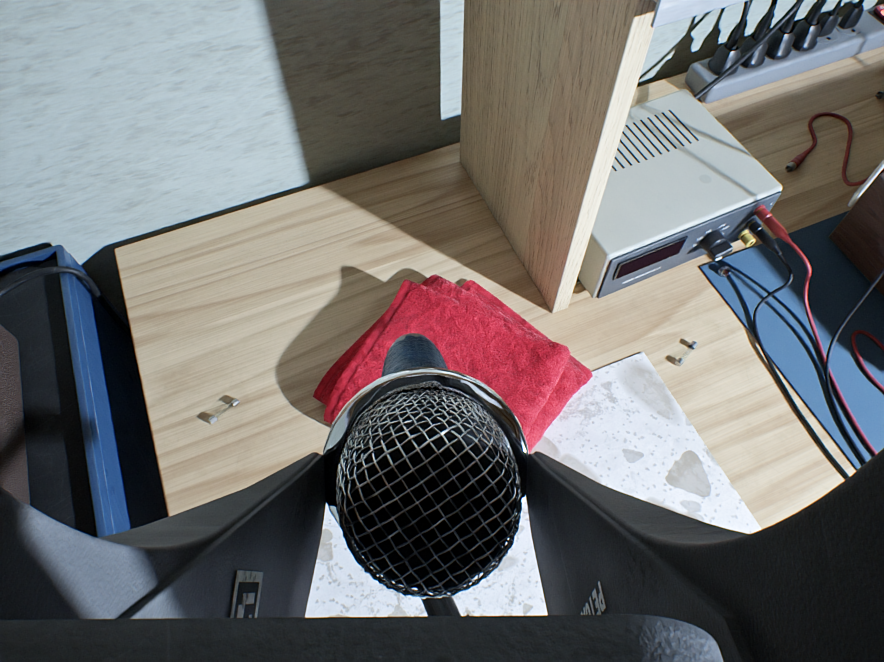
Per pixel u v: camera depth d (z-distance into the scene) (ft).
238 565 0.277
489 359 1.981
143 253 2.334
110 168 2.134
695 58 2.853
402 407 0.429
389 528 0.389
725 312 2.185
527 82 1.762
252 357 2.111
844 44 2.751
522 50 1.725
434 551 0.392
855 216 2.163
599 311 2.191
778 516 1.834
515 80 1.829
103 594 0.175
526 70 1.743
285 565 0.358
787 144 2.588
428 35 2.206
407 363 0.678
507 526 0.401
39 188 2.090
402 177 2.514
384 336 2.027
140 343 2.142
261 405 2.023
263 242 2.355
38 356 2.045
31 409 1.952
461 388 0.468
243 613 0.284
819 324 2.149
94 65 1.842
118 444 2.064
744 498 1.861
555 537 0.385
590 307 2.200
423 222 2.397
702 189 2.113
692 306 2.198
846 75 2.799
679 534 0.251
